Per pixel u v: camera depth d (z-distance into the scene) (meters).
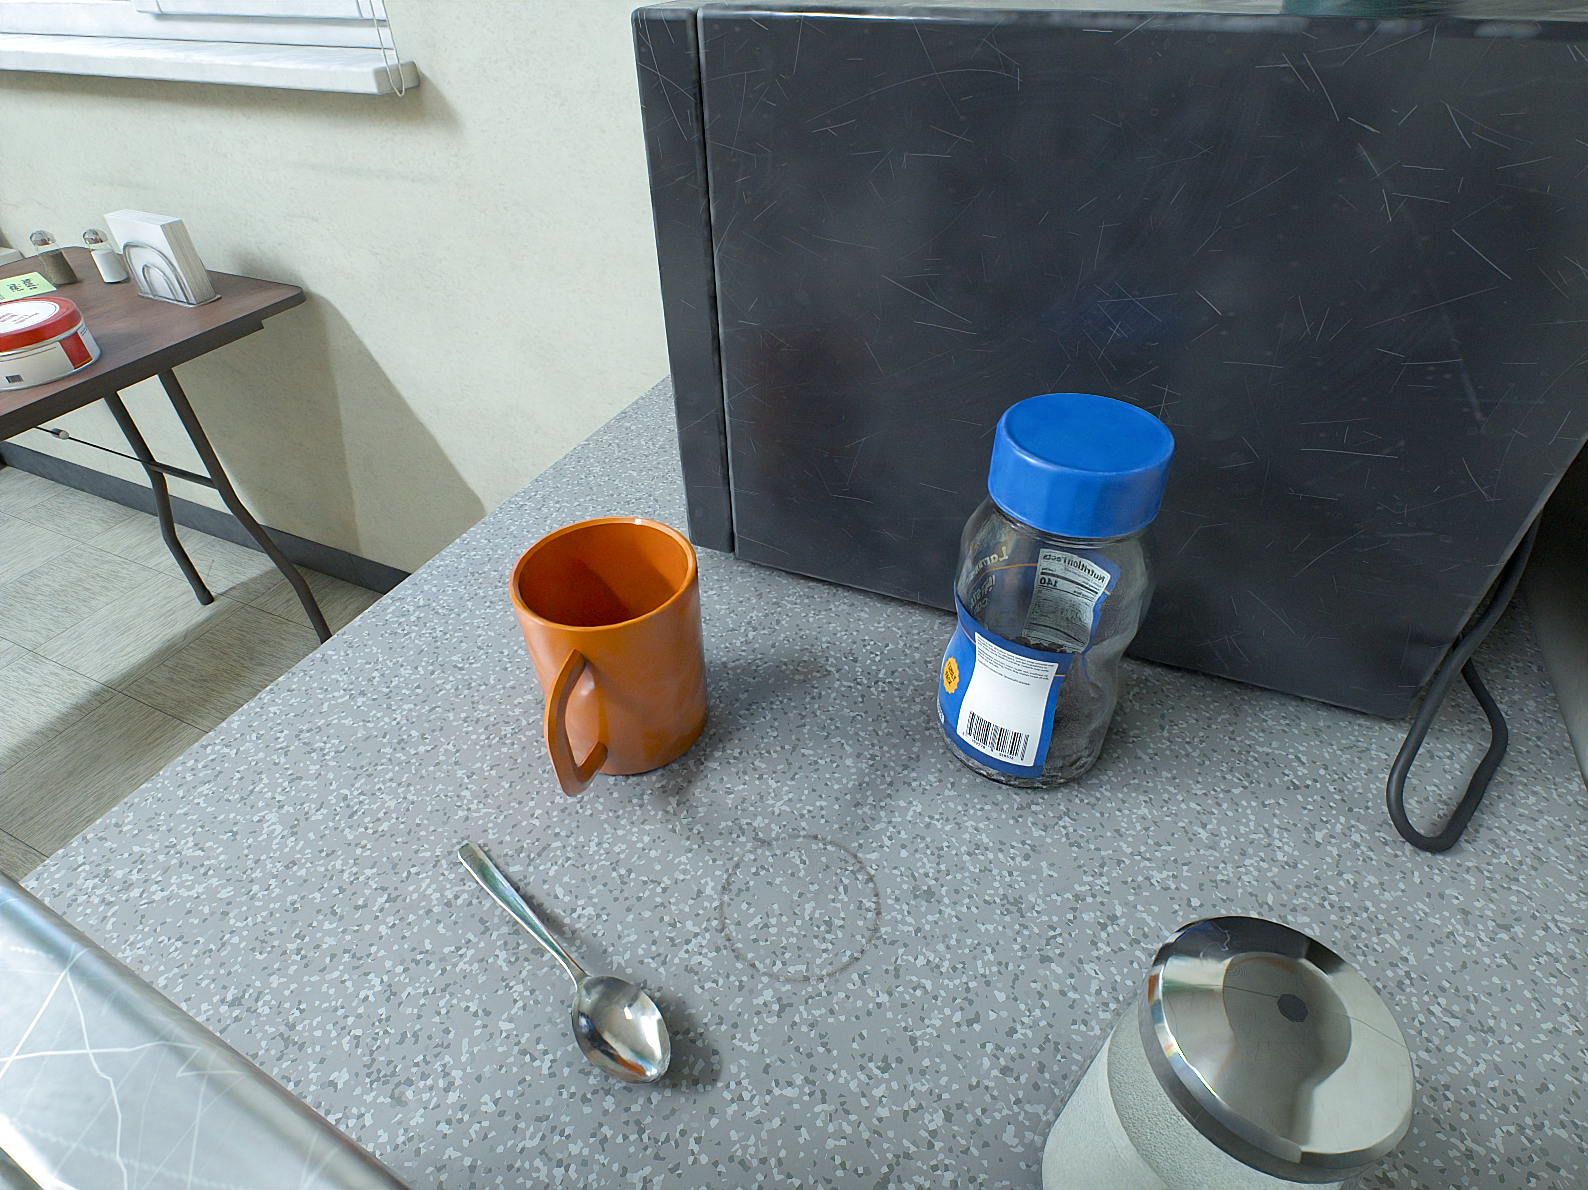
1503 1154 0.273
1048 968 0.324
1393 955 0.325
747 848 0.368
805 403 0.422
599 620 0.430
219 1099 0.078
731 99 0.348
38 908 0.095
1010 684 0.354
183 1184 0.073
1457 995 0.313
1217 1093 0.173
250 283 1.446
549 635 0.343
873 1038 0.306
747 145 0.357
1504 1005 0.310
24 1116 0.077
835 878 0.356
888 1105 0.288
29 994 0.086
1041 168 0.319
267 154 1.307
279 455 1.802
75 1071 0.080
